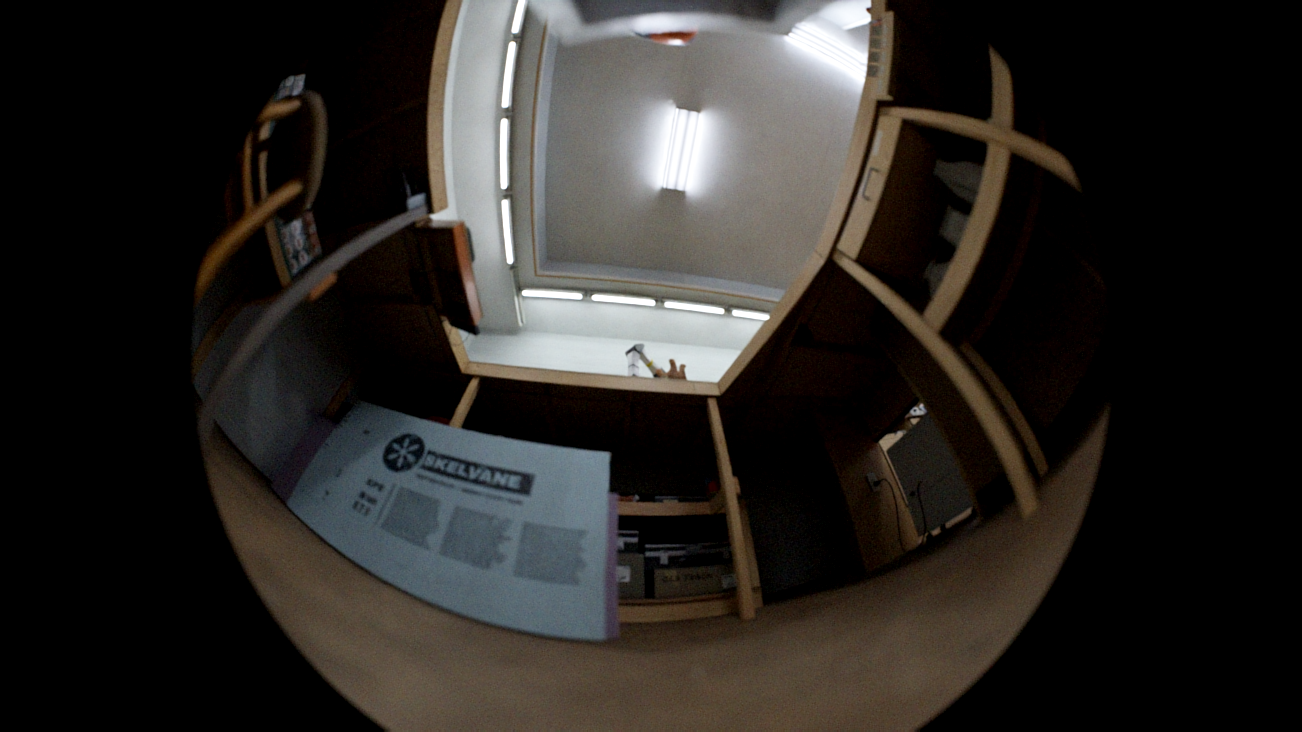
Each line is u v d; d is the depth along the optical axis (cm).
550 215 186.6
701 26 21.8
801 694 8.5
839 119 126.3
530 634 36.4
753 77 115.2
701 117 140.4
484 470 71.7
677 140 147.9
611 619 46.6
